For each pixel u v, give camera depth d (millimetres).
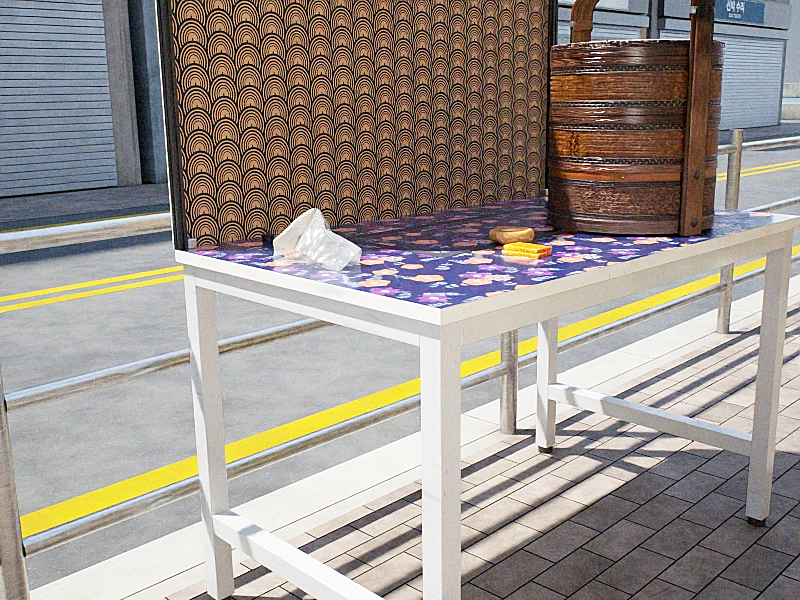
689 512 2272
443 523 1310
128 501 1859
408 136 2122
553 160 1884
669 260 1638
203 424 1786
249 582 1981
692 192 1757
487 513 2287
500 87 2328
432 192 2210
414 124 2130
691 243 1696
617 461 2593
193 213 1747
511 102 2368
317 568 1614
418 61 2107
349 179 2014
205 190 1758
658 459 2601
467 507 2322
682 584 1941
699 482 2444
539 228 1913
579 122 1786
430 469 1305
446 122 2206
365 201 2058
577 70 1771
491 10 2258
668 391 3185
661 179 1750
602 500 2348
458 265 1519
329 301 1414
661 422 2339
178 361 1877
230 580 1886
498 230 1723
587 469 2542
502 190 2398
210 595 1931
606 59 1722
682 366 3469
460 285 1362
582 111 1775
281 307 1514
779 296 2049
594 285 1493
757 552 2069
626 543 2122
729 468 2530
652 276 1623
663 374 3376
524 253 1586
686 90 1719
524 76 2389
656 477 2481
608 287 1525
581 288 1467
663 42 1687
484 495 2390
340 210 2010
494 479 2487
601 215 1792
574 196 1829
